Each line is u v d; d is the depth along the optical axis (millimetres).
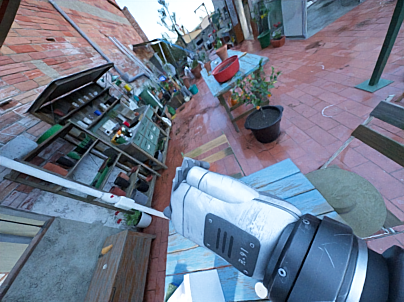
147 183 2342
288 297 54
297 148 1297
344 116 1211
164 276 1288
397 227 686
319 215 433
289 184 526
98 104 2363
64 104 1818
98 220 1573
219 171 1710
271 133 1379
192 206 98
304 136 1328
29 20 1926
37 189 1243
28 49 1736
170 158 2662
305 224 65
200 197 98
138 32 6914
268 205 78
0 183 1064
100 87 2593
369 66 1353
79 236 1356
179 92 4119
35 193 1219
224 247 85
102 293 1057
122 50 4142
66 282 1124
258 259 72
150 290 1279
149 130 2568
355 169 944
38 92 1627
